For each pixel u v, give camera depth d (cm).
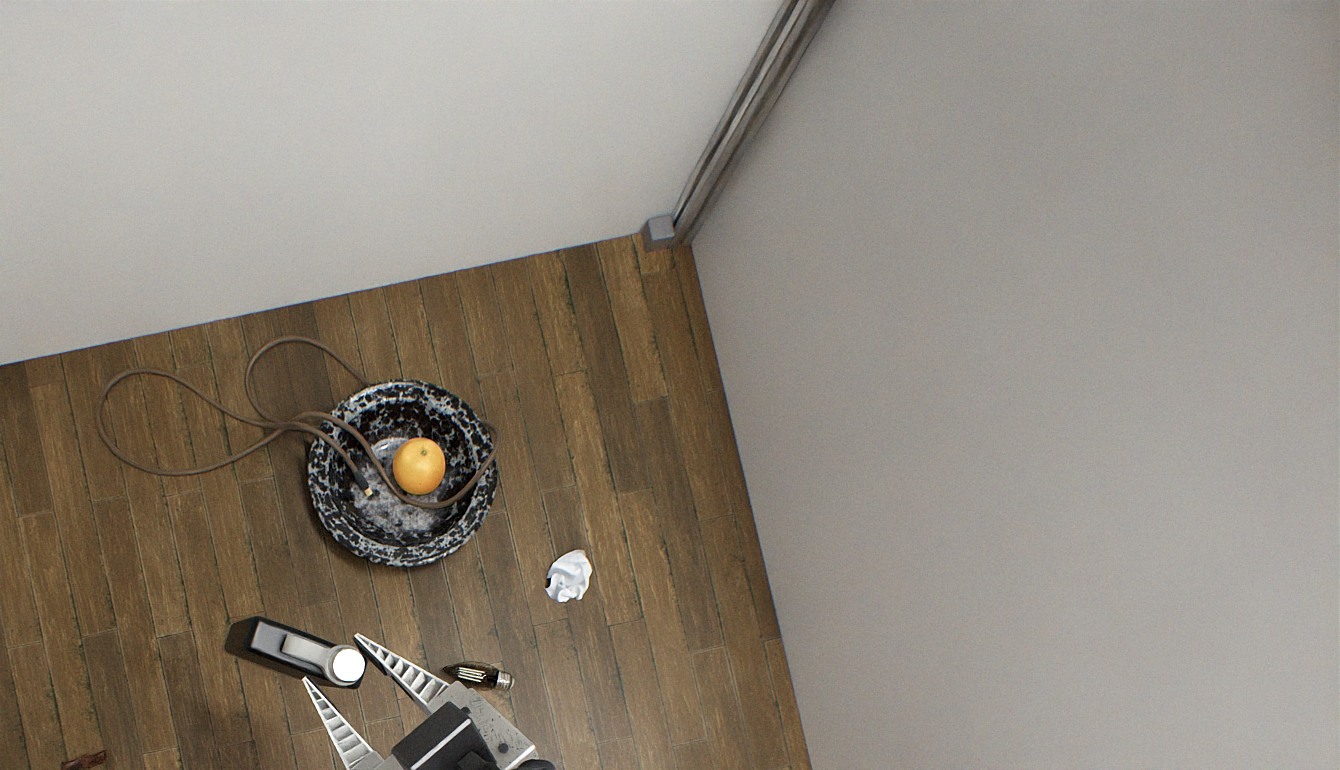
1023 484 63.2
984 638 70.2
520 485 103.1
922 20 63.3
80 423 103.2
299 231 90.6
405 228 93.9
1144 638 56.2
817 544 91.0
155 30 64.2
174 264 91.6
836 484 85.5
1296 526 46.1
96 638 102.3
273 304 102.9
